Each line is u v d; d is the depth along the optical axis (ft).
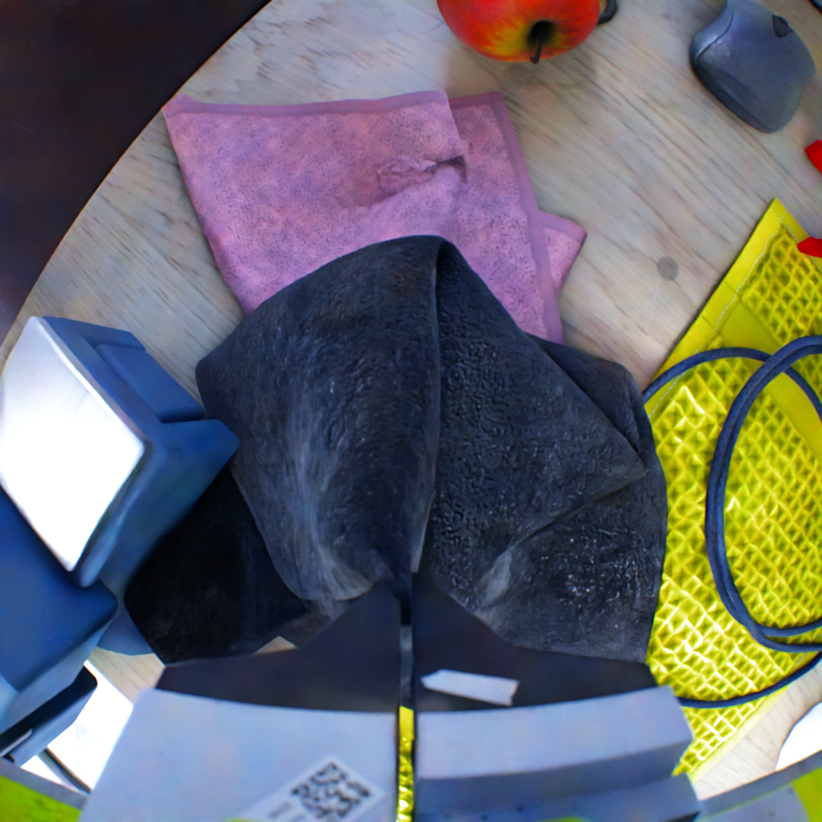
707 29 0.567
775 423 0.613
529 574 0.624
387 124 0.584
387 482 0.415
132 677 0.723
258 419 0.614
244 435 0.640
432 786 0.173
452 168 0.629
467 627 0.301
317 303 0.524
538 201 0.654
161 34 0.974
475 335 0.540
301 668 0.249
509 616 0.625
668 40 0.624
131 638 0.660
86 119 0.988
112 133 1.103
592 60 0.640
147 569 0.585
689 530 0.628
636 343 0.643
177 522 0.605
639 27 0.629
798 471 0.608
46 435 0.424
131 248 0.712
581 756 0.172
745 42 0.514
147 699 0.202
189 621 0.609
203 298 0.699
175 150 0.667
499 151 0.648
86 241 0.721
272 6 0.688
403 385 0.453
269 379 0.582
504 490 0.521
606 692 0.216
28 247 1.101
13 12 0.575
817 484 0.604
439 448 0.528
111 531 0.447
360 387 0.463
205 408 0.667
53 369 0.423
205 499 0.633
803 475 0.607
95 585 0.467
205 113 0.633
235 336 0.620
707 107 0.622
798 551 0.607
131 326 0.712
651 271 0.639
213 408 0.660
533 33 0.550
